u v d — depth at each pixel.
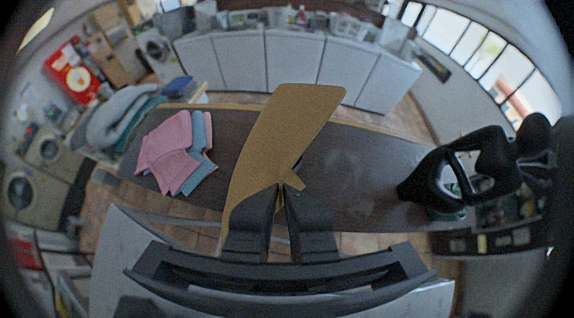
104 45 1.034
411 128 1.790
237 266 0.050
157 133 0.250
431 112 1.752
